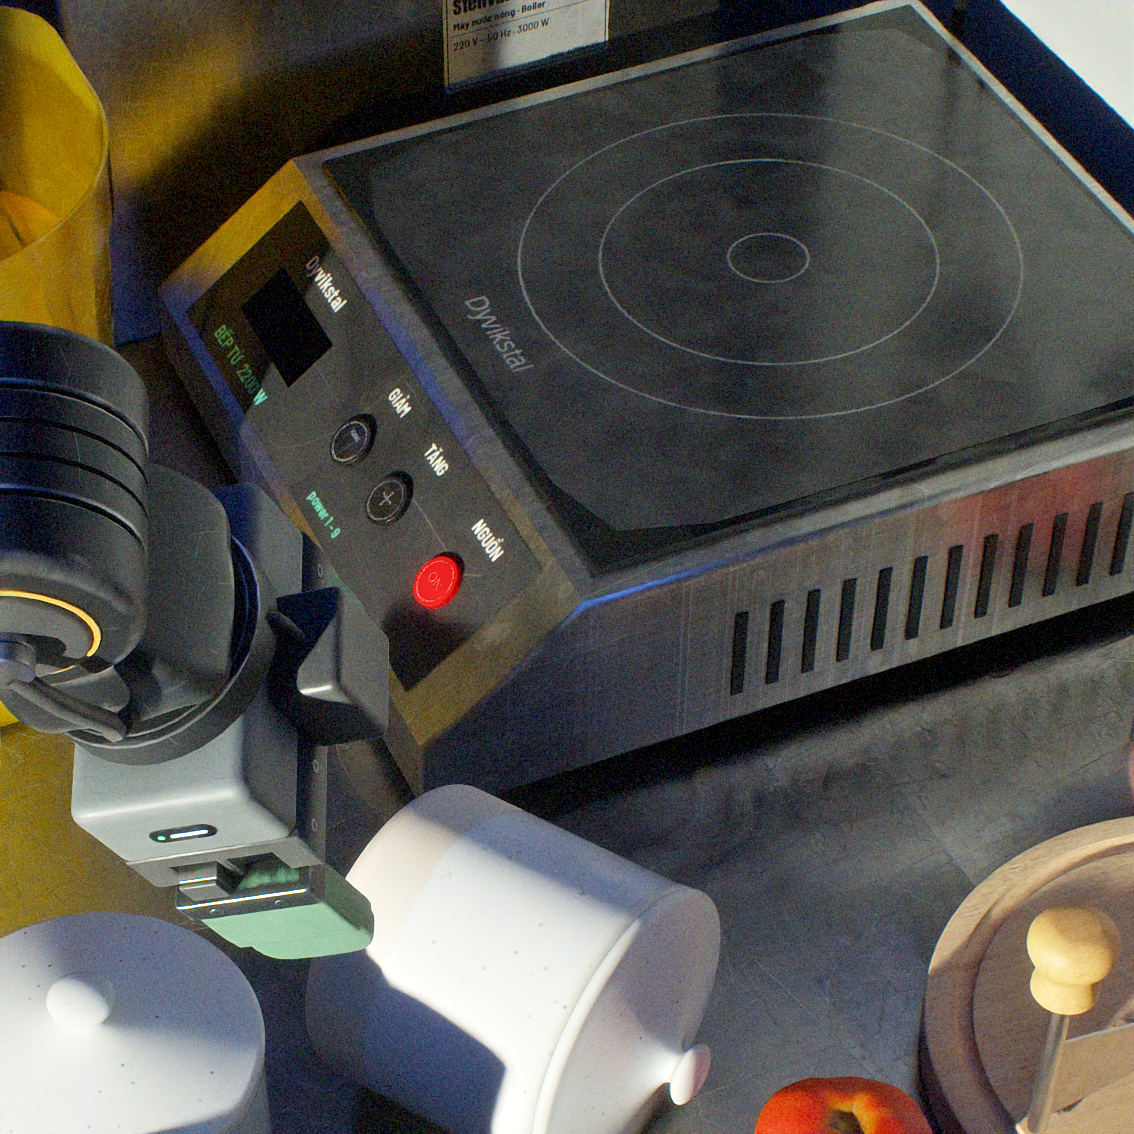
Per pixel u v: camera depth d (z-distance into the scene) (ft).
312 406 4.290
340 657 2.647
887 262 4.260
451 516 4.038
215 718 2.599
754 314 4.197
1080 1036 3.464
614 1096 3.457
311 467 4.243
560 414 4.074
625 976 3.388
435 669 3.951
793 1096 3.489
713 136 4.491
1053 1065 3.449
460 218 4.387
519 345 4.179
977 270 4.237
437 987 3.437
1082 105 4.597
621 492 3.959
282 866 2.755
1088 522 4.070
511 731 3.942
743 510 3.922
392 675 3.995
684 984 3.501
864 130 4.480
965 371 4.088
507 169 4.463
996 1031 3.665
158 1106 3.287
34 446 2.349
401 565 4.060
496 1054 3.403
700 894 3.506
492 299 4.253
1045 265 4.236
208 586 2.560
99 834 2.675
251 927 2.835
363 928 2.862
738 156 4.453
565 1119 3.413
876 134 4.471
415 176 4.464
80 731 2.633
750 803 4.044
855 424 4.026
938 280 4.226
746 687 4.053
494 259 4.316
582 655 3.890
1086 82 4.566
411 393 4.176
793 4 5.409
